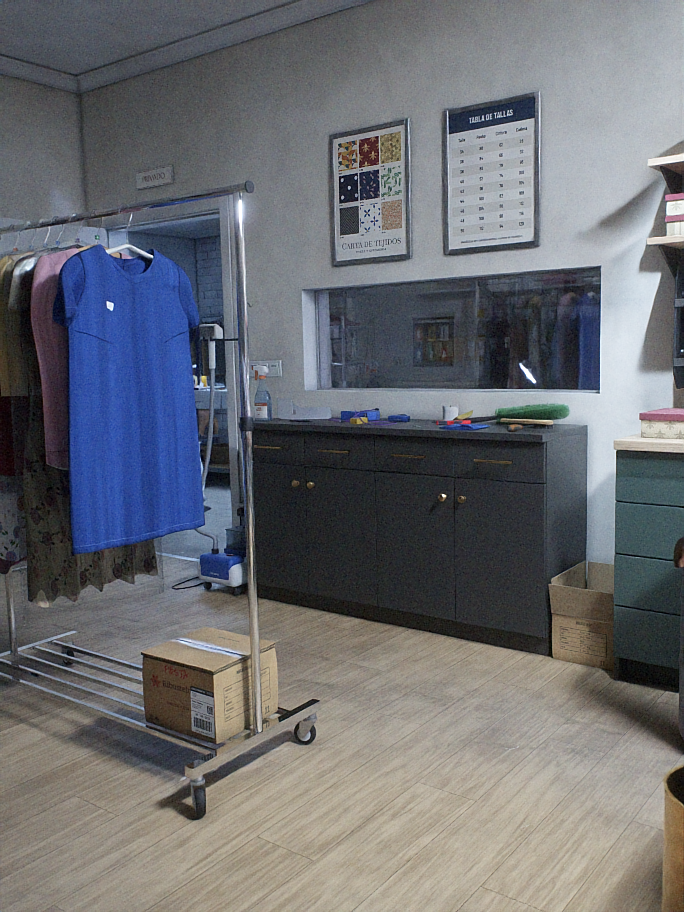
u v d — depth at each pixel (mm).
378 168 4166
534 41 3644
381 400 4313
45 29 4574
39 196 5246
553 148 3646
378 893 1994
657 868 2063
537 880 2028
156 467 2758
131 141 5193
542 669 3349
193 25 4569
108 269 2576
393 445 3771
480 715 2945
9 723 2973
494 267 3868
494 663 3425
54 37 4692
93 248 2554
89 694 2886
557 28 3580
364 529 3916
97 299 2550
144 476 2731
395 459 3773
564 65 3580
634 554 3111
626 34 3419
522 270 3790
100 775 2588
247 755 2693
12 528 2931
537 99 3650
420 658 3500
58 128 5325
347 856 2143
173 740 2525
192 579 4814
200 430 10310
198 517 2911
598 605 3296
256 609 2496
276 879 2056
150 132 5087
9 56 4967
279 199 4562
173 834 2260
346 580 4012
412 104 4025
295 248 4534
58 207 5355
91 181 5454
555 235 3683
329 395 4506
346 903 1961
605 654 3325
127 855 2170
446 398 4089
